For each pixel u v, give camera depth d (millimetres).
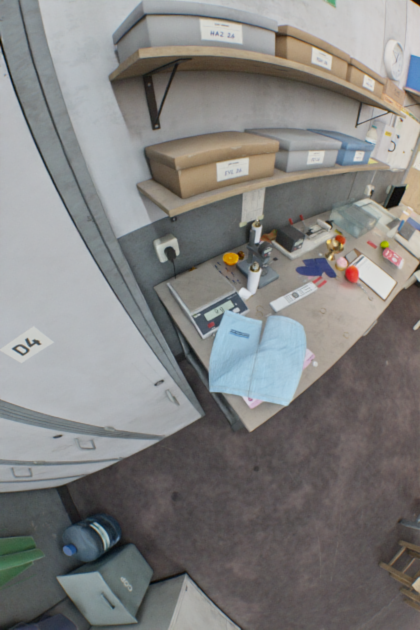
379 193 1458
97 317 244
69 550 573
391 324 1676
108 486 1172
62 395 316
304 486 1092
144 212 649
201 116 471
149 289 935
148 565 819
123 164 489
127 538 948
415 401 1243
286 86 454
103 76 265
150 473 1233
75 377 302
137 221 661
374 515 835
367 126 734
